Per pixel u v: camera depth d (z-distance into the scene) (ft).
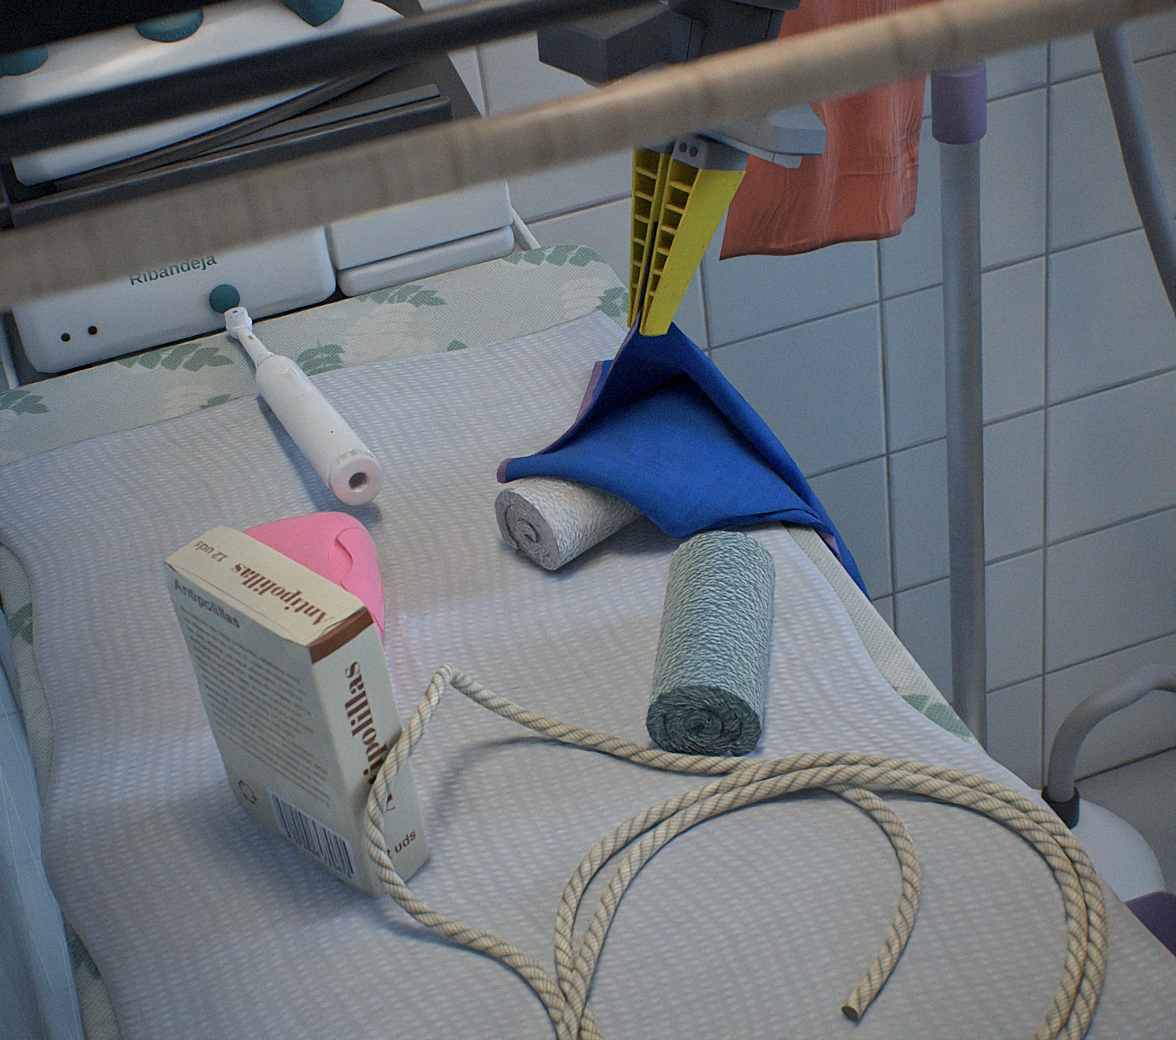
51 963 4.509
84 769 3.104
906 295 5.759
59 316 4.097
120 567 3.508
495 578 3.360
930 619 6.414
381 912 2.798
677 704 2.910
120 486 3.711
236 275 4.167
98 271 1.083
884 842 2.787
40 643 3.366
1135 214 5.856
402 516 3.530
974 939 2.633
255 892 2.857
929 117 5.487
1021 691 6.698
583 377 3.798
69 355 4.147
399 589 3.367
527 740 3.038
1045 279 5.877
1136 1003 2.520
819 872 2.758
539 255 4.208
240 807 2.998
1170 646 6.802
